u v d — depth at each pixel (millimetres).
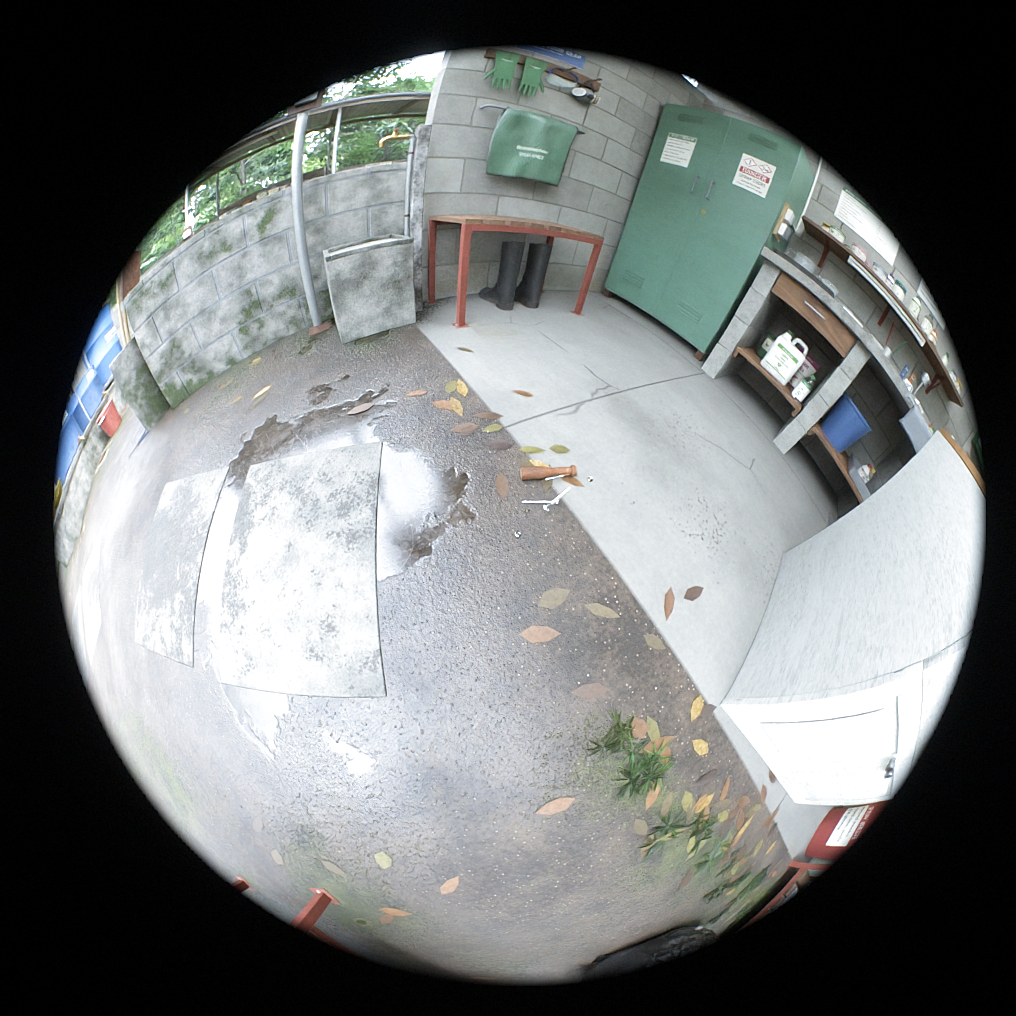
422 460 664
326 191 423
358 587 494
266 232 406
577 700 461
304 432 653
